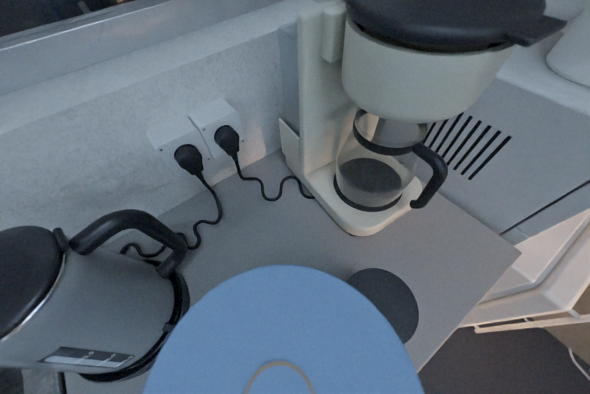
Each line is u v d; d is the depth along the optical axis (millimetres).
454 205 470
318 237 448
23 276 203
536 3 185
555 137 317
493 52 187
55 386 340
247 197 508
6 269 206
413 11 187
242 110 448
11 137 278
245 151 526
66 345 230
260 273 176
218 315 161
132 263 318
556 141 318
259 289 169
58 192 350
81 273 233
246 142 509
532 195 375
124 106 327
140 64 345
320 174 480
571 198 337
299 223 466
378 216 420
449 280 392
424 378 1025
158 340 338
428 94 216
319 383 138
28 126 281
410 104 228
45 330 208
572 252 461
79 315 229
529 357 1045
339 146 468
